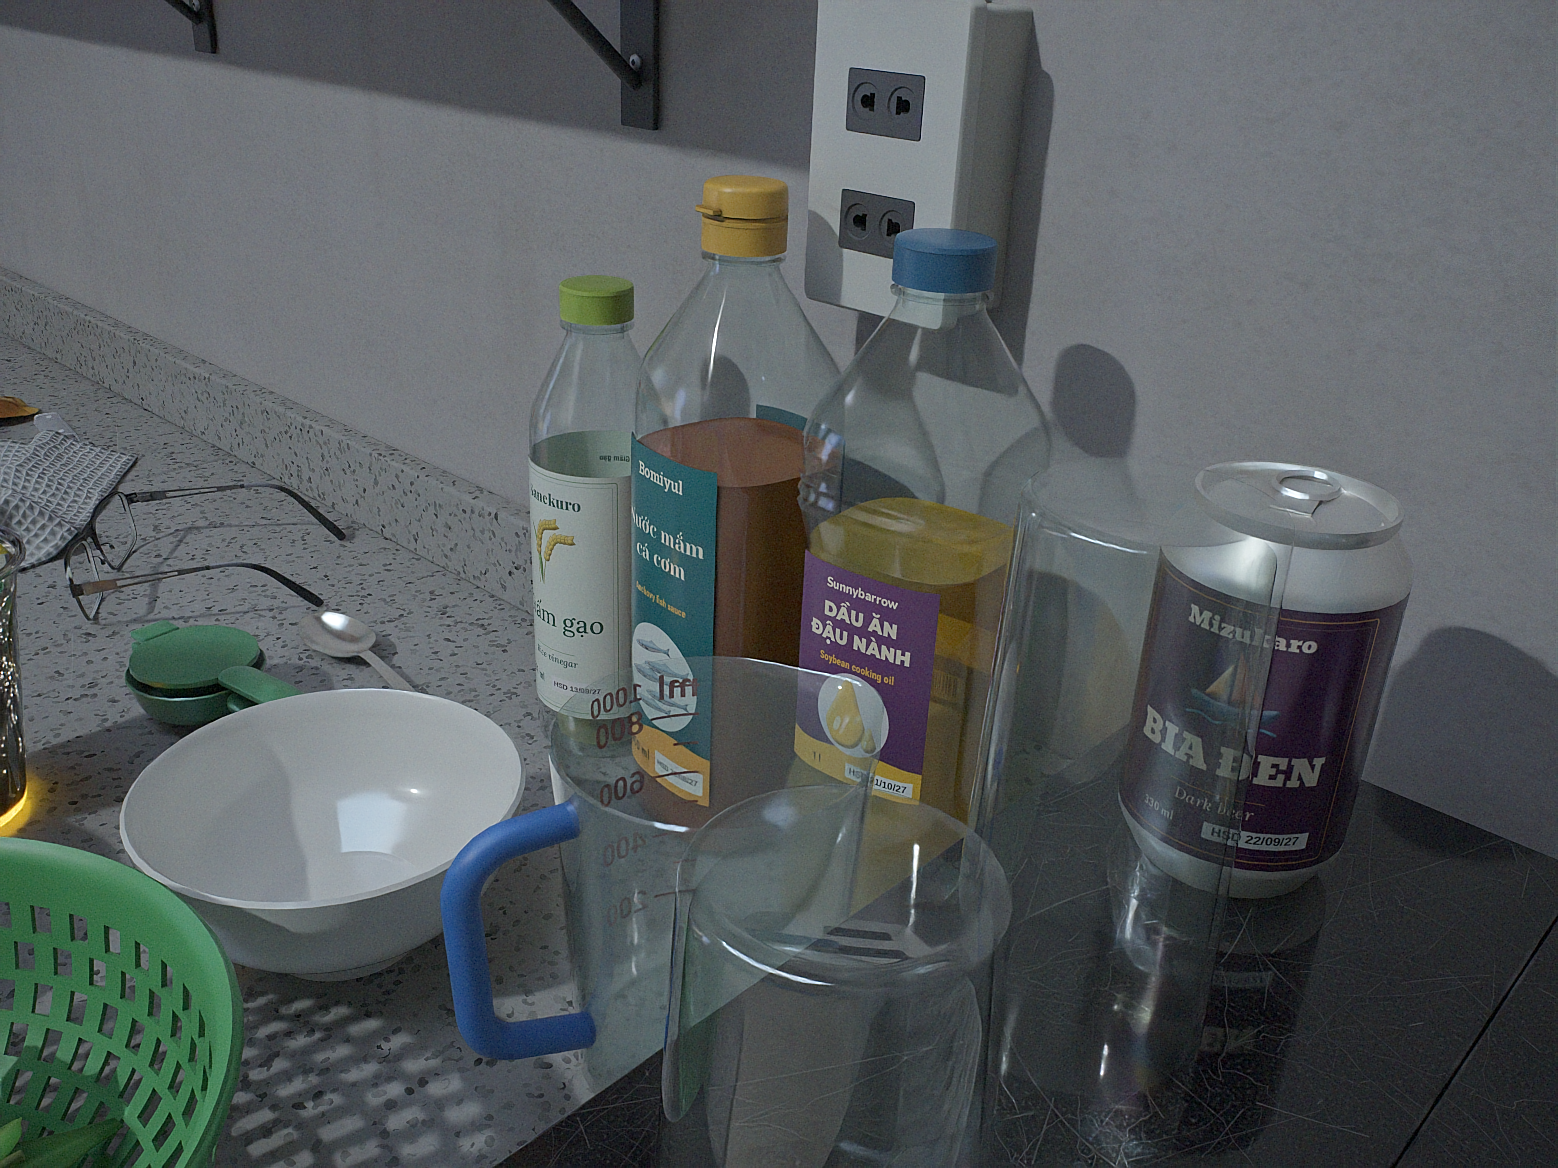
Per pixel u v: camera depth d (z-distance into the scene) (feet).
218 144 3.156
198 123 3.194
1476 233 1.401
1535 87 1.328
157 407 3.661
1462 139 1.385
